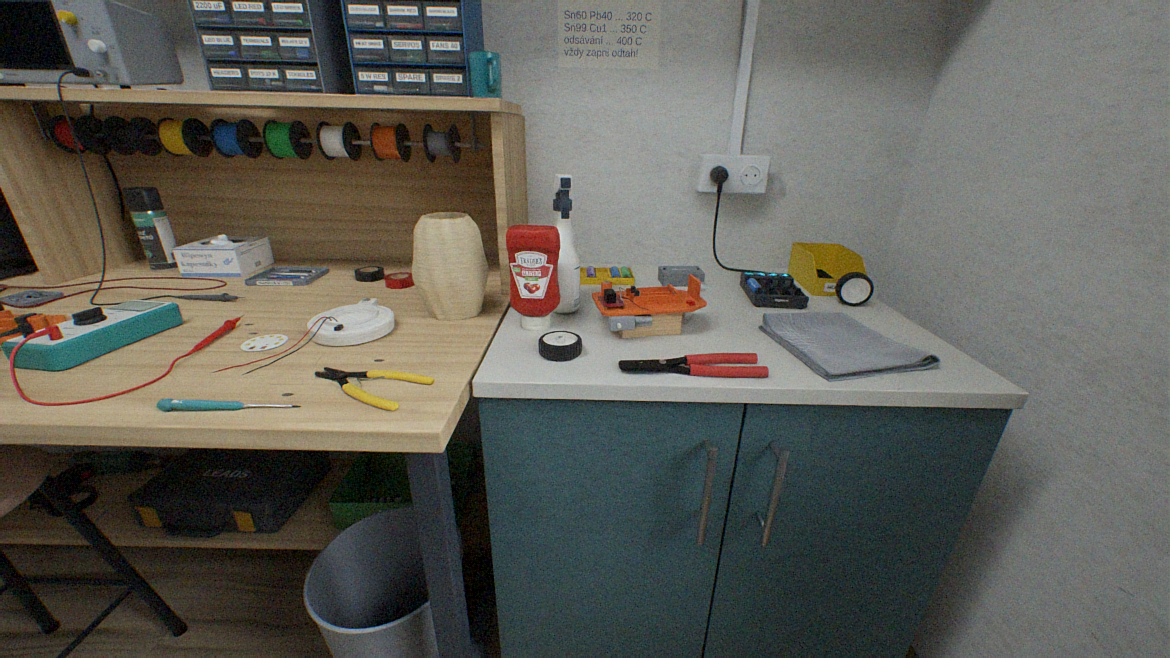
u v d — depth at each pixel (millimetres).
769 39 966
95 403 542
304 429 507
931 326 989
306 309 828
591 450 663
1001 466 812
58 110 916
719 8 945
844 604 785
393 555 1036
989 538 833
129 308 713
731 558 744
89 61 798
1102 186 659
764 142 1044
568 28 958
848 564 749
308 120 1012
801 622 803
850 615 796
